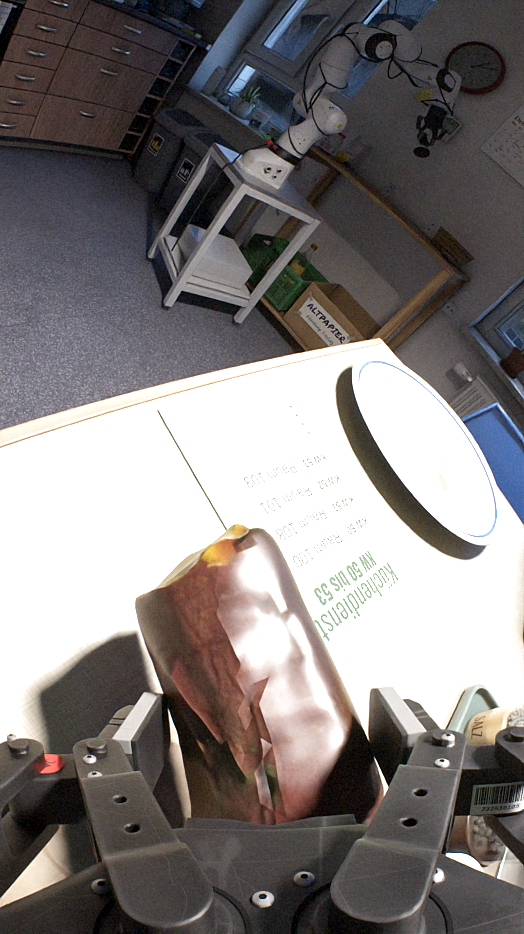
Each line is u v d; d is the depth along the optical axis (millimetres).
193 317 1762
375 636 293
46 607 188
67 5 1179
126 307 1557
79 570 208
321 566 302
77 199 1822
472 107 1401
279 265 1670
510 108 1308
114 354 1388
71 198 1799
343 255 2052
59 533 212
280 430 361
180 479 277
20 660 167
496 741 81
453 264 1635
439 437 545
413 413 536
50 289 1382
